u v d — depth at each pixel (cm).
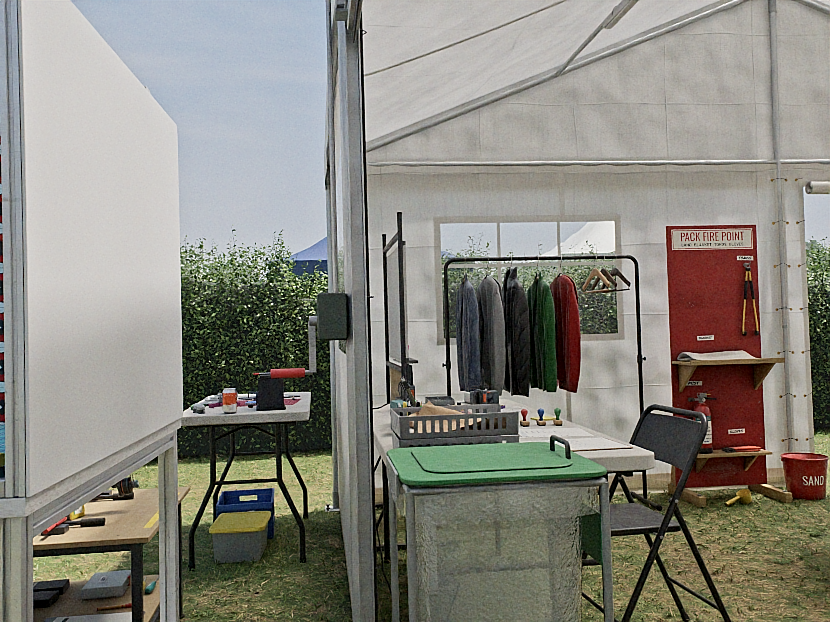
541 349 483.1
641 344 529.8
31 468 124.2
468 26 351.9
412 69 383.8
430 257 514.4
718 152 544.3
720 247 518.4
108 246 166.2
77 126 149.4
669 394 531.1
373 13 293.2
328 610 322.5
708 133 543.9
